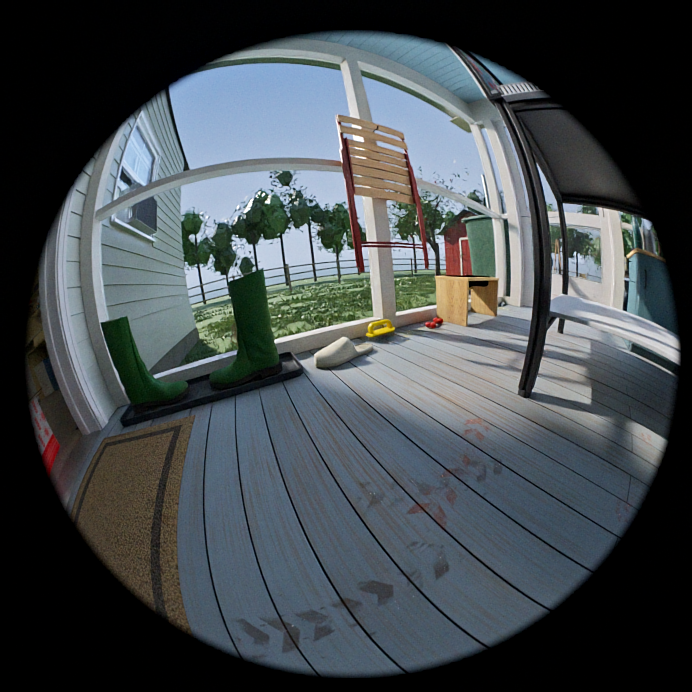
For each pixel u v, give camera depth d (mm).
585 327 875
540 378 488
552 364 546
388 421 450
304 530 226
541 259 308
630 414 190
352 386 606
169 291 1463
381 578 151
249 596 112
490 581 104
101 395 423
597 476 146
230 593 107
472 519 204
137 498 197
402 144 716
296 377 693
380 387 585
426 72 468
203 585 103
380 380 621
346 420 467
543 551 103
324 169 720
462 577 126
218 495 270
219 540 187
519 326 985
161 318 1243
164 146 673
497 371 576
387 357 775
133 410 498
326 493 290
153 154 581
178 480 276
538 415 356
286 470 338
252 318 614
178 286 1748
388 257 963
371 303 2987
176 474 289
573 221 777
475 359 675
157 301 1187
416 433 400
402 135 697
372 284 1049
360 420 462
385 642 58
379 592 131
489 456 306
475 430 373
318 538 214
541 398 406
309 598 124
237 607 89
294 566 169
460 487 262
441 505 241
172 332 1448
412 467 322
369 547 197
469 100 722
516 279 1475
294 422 472
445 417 429
